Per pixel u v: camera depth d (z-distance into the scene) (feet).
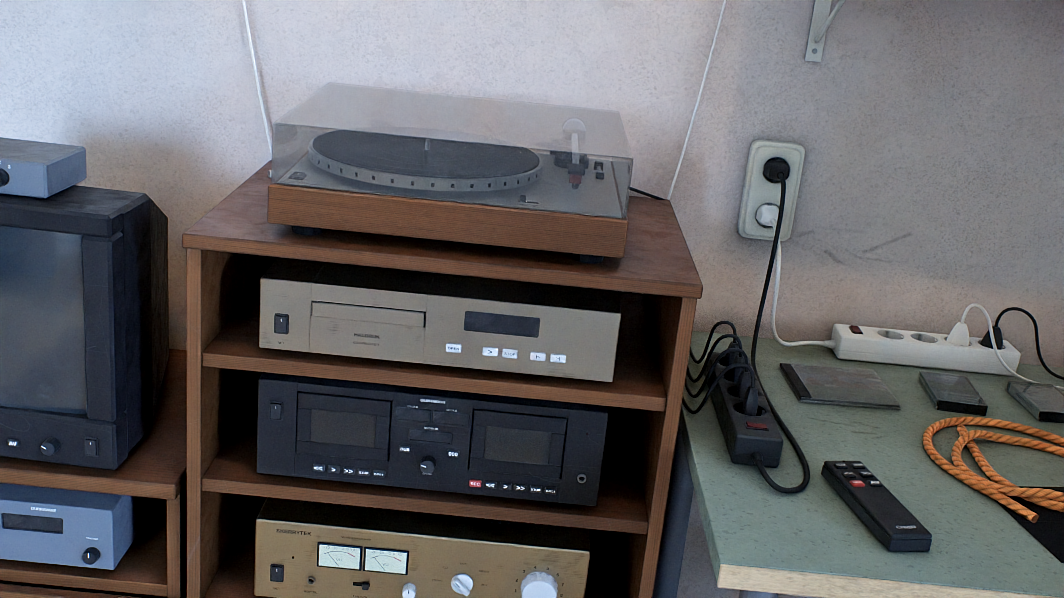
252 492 4.681
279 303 4.434
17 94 5.690
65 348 4.532
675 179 5.655
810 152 5.667
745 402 4.621
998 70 5.513
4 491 4.872
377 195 4.310
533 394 4.504
